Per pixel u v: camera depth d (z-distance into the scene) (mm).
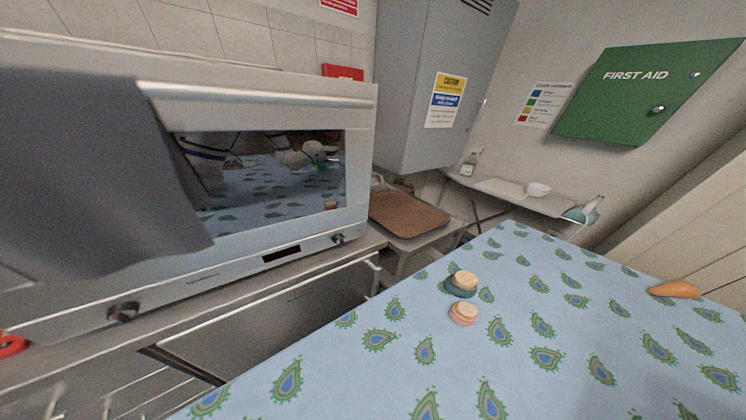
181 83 213
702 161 904
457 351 466
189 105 263
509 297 611
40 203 197
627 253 873
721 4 760
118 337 385
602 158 1136
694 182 734
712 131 864
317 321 774
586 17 1002
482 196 1757
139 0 524
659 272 828
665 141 961
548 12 1089
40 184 193
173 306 446
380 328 500
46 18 472
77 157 193
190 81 252
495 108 1440
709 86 834
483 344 484
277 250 492
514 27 1211
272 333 643
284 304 589
